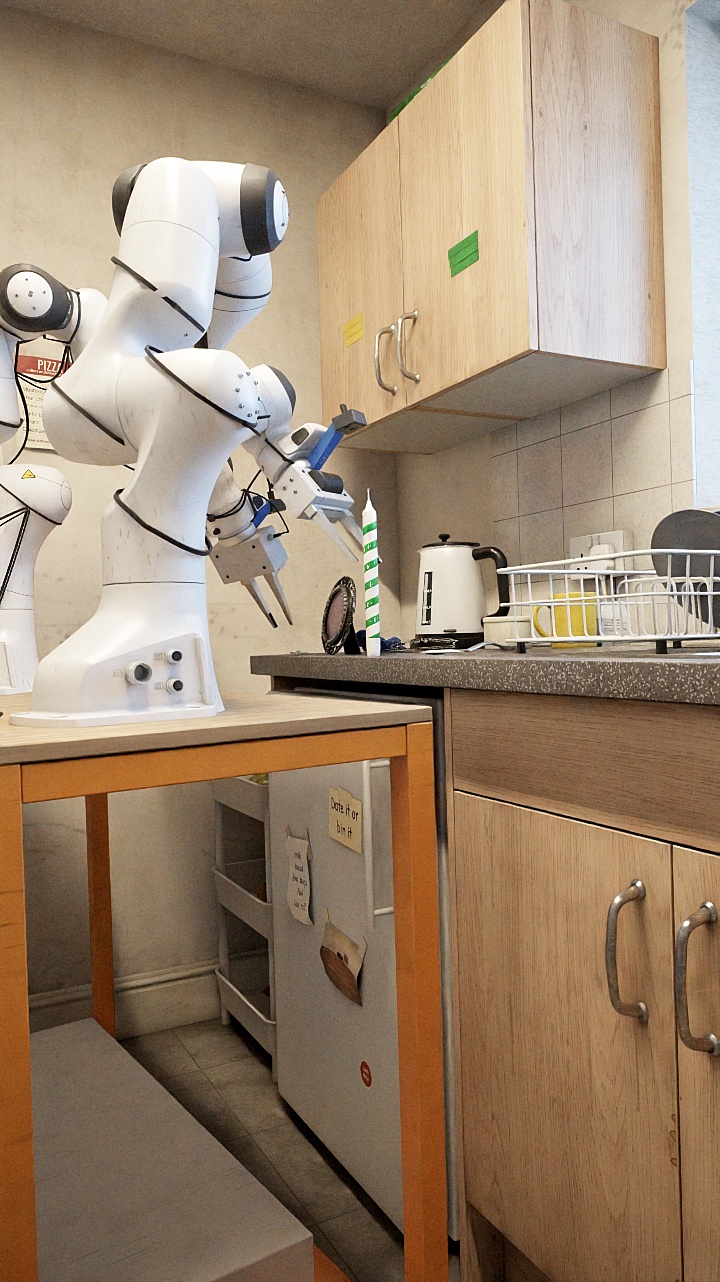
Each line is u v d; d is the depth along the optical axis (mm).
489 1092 1212
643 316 1628
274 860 1786
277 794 1761
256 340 2347
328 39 2222
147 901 2210
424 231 1788
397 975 987
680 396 1619
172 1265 1012
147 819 2211
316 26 2173
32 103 2093
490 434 2127
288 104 2391
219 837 2226
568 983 1061
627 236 1611
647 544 1700
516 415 1971
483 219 1614
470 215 1649
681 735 897
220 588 2299
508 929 1162
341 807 1507
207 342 1330
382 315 1948
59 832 2115
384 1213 1486
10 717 922
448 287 1720
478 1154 1240
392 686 1738
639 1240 971
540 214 1521
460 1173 1285
